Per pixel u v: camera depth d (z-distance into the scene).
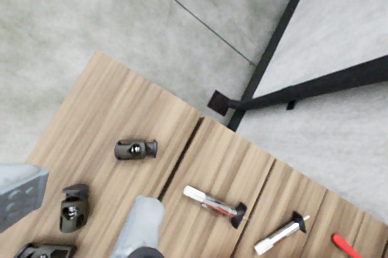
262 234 0.153
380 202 0.269
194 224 0.130
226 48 1.047
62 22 0.760
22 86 0.725
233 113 1.090
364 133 0.340
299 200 0.167
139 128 0.112
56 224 0.099
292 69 0.710
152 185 0.117
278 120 0.622
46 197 0.097
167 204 0.122
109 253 0.110
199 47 0.987
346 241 0.199
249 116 0.862
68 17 0.767
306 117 0.504
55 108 0.768
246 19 1.085
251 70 1.119
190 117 0.124
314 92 0.463
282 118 0.606
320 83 0.435
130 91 0.109
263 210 0.152
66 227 0.091
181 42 0.949
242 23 1.077
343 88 0.397
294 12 1.010
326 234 0.185
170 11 0.920
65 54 0.770
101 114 0.104
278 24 1.160
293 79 0.666
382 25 0.425
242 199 0.144
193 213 0.129
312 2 0.855
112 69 0.105
